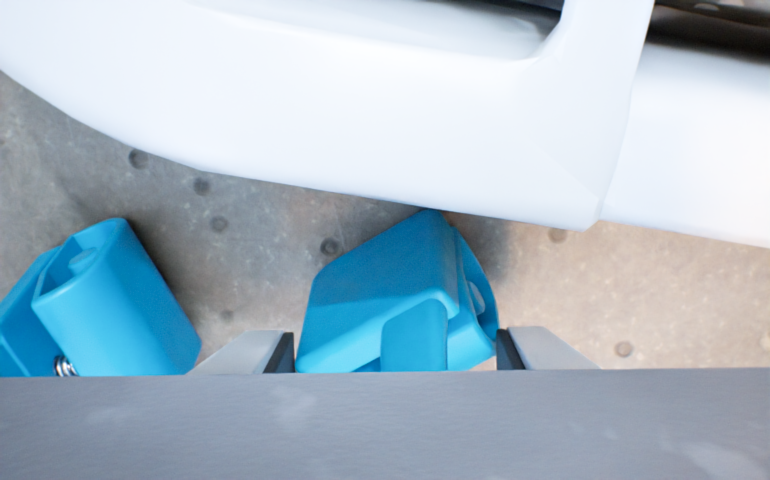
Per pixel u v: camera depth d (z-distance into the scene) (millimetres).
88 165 197
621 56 108
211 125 112
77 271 185
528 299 207
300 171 115
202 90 110
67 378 51
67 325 174
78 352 176
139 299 185
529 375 50
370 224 201
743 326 209
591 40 107
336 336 170
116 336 178
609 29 107
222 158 114
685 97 114
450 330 173
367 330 167
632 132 114
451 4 129
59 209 201
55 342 185
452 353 174
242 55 108
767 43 138
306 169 114
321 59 108
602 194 115
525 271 204
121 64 109
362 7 120
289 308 210
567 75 109
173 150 114
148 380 50
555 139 112
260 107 111
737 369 50
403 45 108
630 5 106
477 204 117
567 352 151
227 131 112
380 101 110
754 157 115
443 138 112
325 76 109
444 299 164
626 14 106
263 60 108
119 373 179
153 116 111
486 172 114
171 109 111
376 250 193
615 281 205
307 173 115
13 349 172
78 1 106
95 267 176
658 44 131
